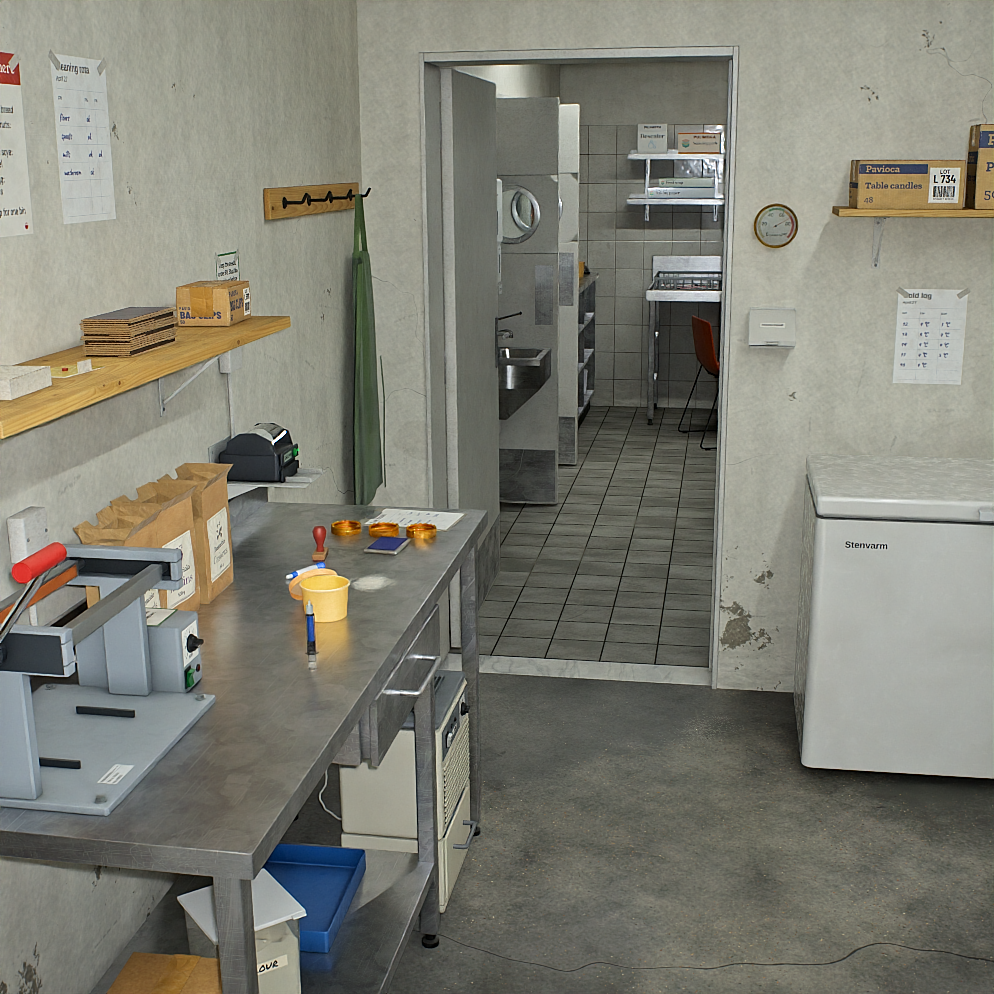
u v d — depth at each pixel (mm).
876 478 3752
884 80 3867
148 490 2526
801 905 3141
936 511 3510
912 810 3593
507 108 6337
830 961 2916
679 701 4344
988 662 3595
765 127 3961
